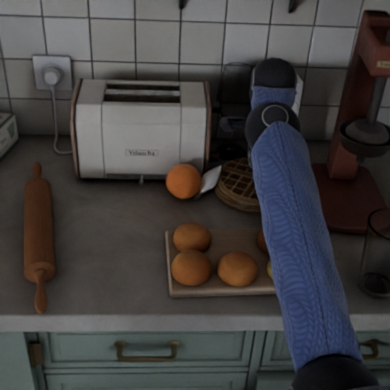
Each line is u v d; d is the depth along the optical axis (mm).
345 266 1057
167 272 1019
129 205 1176
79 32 1241
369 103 1059
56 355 1054
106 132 1155
